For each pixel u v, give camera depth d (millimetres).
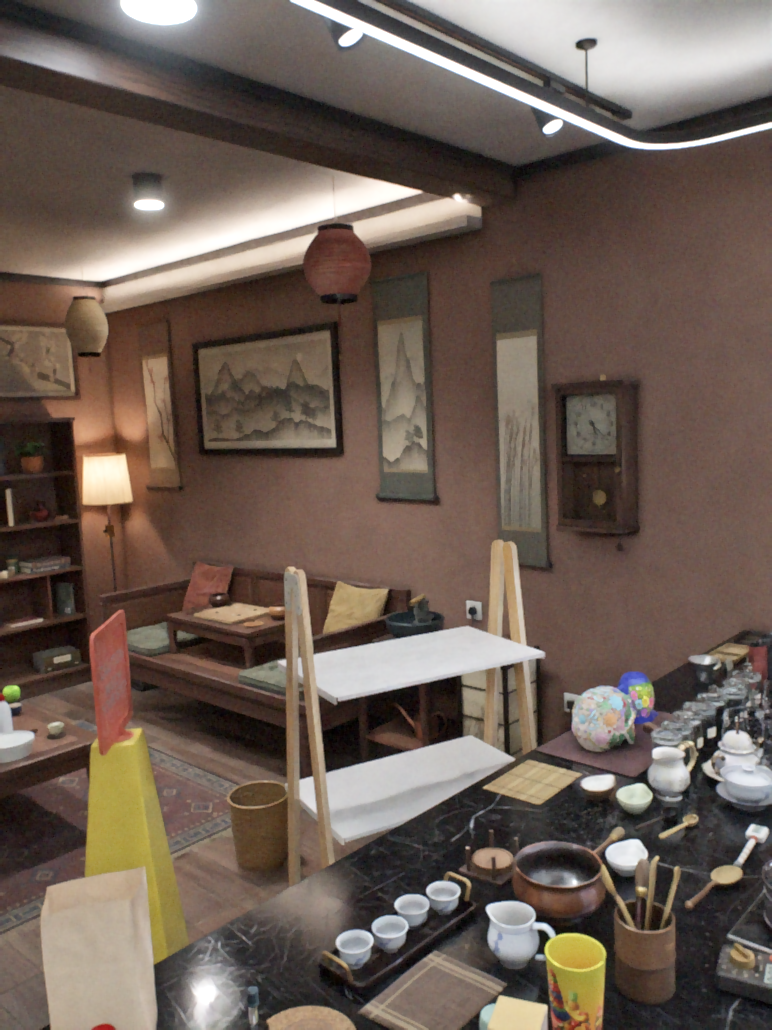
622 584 3577
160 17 2146
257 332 4984
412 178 3309
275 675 4140
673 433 3352
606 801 1881
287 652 2611
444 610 4257
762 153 3015
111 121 2918
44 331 5766
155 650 4790
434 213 4006
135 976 1167
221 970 1356
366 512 4548
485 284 3869
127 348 5947
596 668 3708
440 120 3051
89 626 5788
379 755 4334
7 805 3927
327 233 3616
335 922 1473
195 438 5522
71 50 2216
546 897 1406
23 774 3319
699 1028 1185
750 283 3092
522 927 1309
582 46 2444
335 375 4552
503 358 3834
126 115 2513
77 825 3697
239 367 5118
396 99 2831
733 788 1814
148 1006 1212
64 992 1141
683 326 3277
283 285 4785
